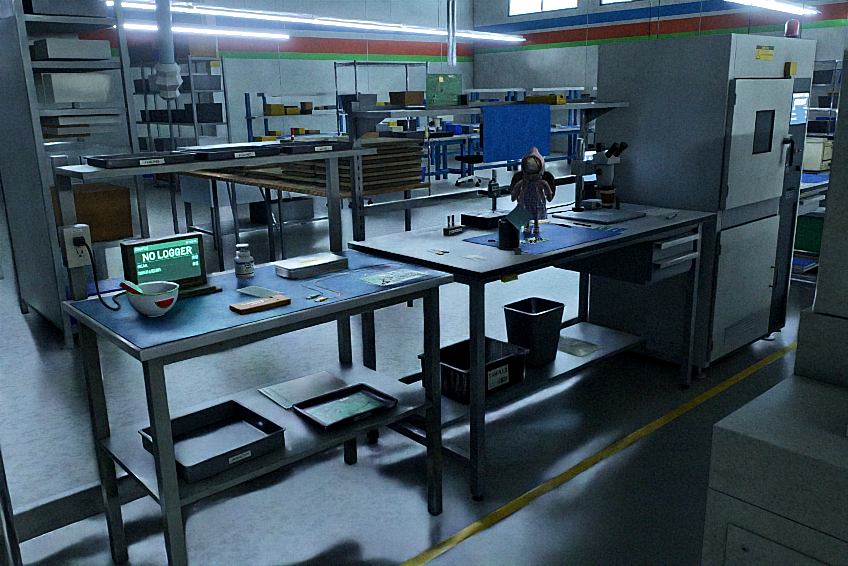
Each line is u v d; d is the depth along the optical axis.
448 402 3.049
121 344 1.824
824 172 4.969
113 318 1.994
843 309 1.239
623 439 3.161
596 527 2.530
